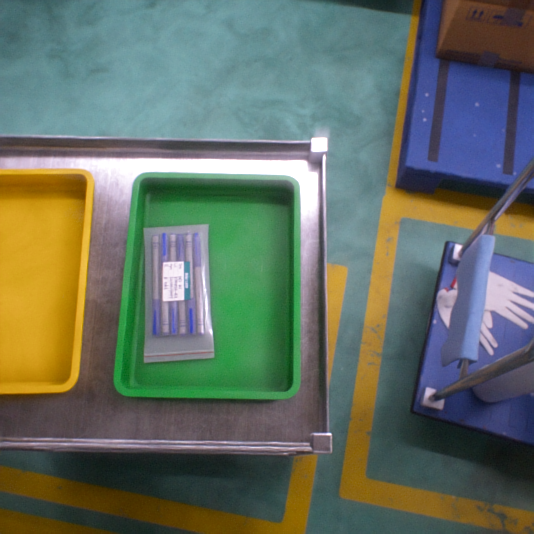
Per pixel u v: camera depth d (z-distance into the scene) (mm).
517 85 1755
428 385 1473
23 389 752
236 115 1878
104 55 1942
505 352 1500
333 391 1614
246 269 843
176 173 849
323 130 1865
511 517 1520
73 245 851
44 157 899
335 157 1836
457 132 1704
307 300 834
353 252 1739
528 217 1781
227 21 1990
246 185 864
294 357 769
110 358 805
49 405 785
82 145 898
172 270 827
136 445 744
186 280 822
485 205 1791
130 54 1945
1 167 893
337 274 1718
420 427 1587
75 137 878
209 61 1940
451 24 1643
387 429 1584
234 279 838
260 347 809
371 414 1596
